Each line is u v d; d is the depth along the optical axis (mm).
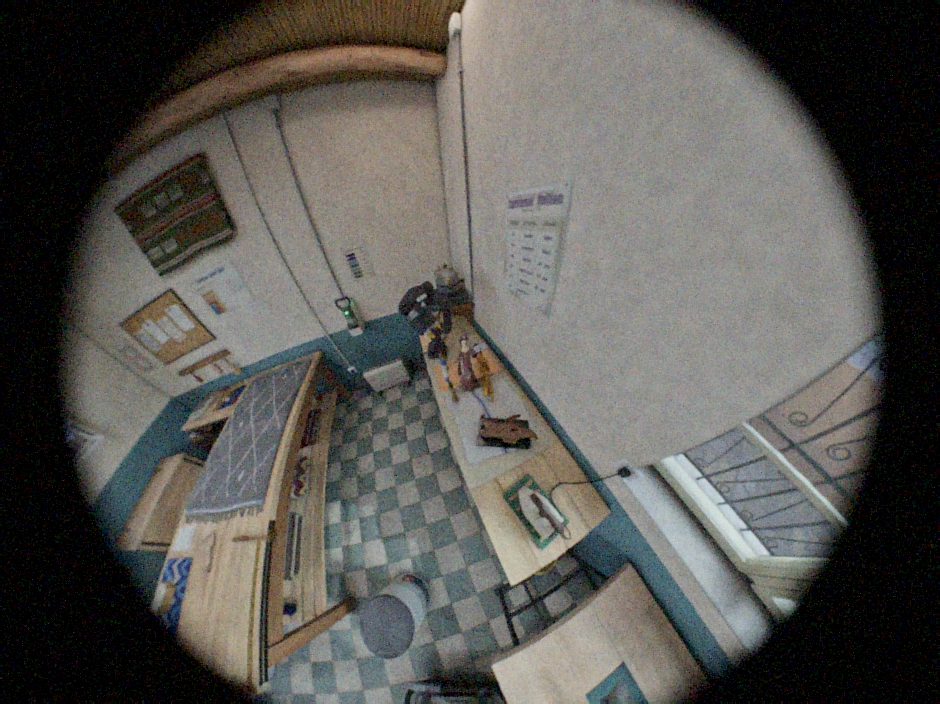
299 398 1033
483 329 1345
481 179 649
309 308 1224
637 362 332
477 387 1010
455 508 1090
